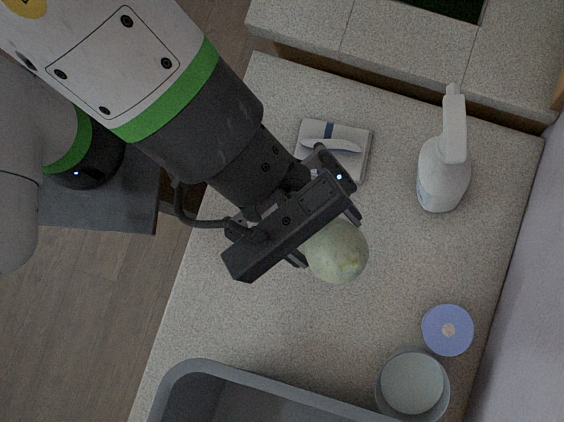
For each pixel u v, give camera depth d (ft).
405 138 2.390
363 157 2.340
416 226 2.361
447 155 1.584
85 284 5.260
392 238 2.357
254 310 2.332
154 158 1.051
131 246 5.289
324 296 2.337
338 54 2.315
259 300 2.335
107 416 5.168
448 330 1.914
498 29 2.292
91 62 0.820
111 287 5.259
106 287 5.259
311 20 2.292
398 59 2.281
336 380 2.311
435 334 1.913
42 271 5.268
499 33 2.290
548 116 2.278
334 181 1.126
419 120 2.396
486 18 2.295
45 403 5.175
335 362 2.317
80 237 5.294
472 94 2.295
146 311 5.243
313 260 1.488
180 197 1.125
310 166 1.330
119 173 2.412
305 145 2.278
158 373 2.311
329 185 1.123
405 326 2.329
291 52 2.517
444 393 1.990
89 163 2.255
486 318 2.333
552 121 2.316
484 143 2.389
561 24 2.294
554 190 1.927
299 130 2.353
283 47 2.488
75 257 5.279
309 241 1.518
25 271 5.267
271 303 2.334
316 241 1.480
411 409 2.050
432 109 2.400
